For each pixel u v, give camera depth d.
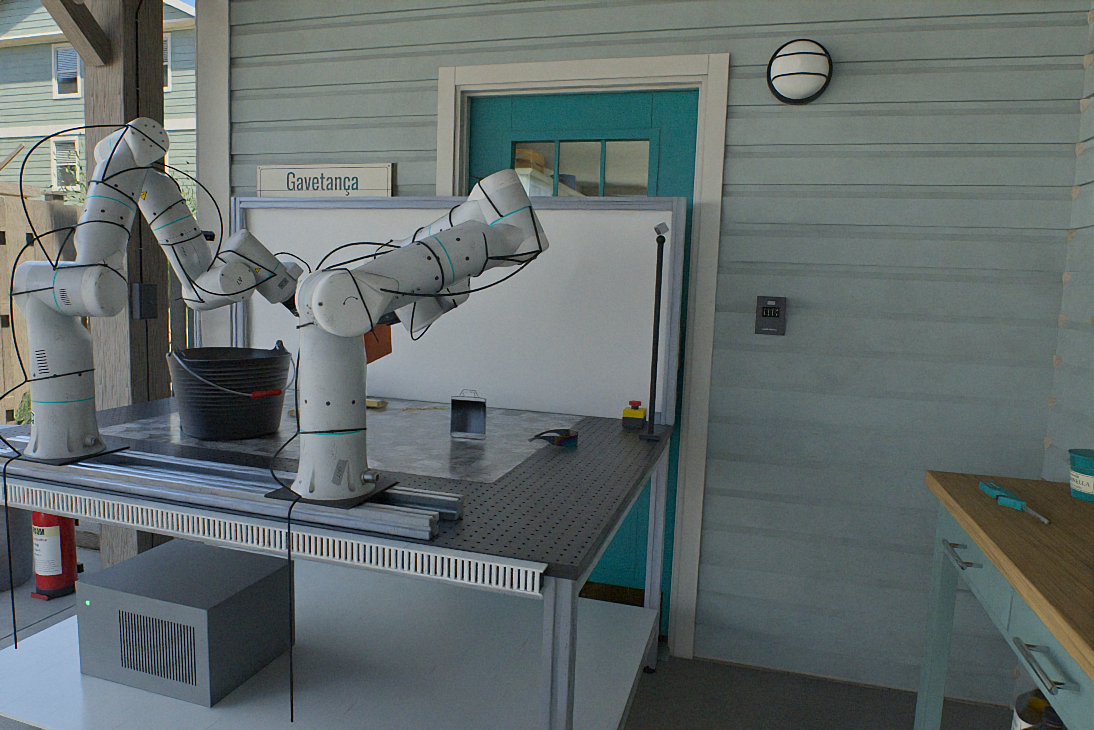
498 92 2.607
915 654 2.388
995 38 2.129
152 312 2.787
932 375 2.273
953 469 2.299
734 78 2.350
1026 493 1.591
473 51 2.590
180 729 1.703
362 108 2.728
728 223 2.416
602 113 2.551
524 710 1.841
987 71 2.145
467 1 2.571
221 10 2.841
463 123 2.657
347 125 2.766
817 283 2.342
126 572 1.957
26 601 2.808
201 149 2.932
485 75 2.568
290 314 2.818
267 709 1.800
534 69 2.516
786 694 2.369
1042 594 1.050
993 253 2.190
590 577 2.742
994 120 2.152
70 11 2.464
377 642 2.157
